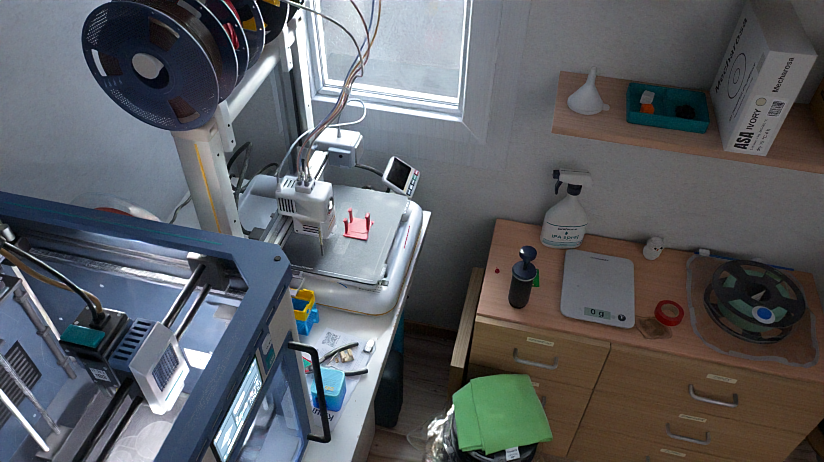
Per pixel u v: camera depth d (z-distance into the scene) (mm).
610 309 1474
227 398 701
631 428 1623
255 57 1013
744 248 1601
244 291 887
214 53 886
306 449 1074
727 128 1185
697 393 1461
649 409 1548
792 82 1069
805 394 1374
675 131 1229
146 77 875
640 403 1540
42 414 979
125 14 820
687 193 1528
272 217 1383
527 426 1403
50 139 1100
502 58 1400
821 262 1574
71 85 1126
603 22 1292
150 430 1022
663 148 1212
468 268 1897
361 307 1267
